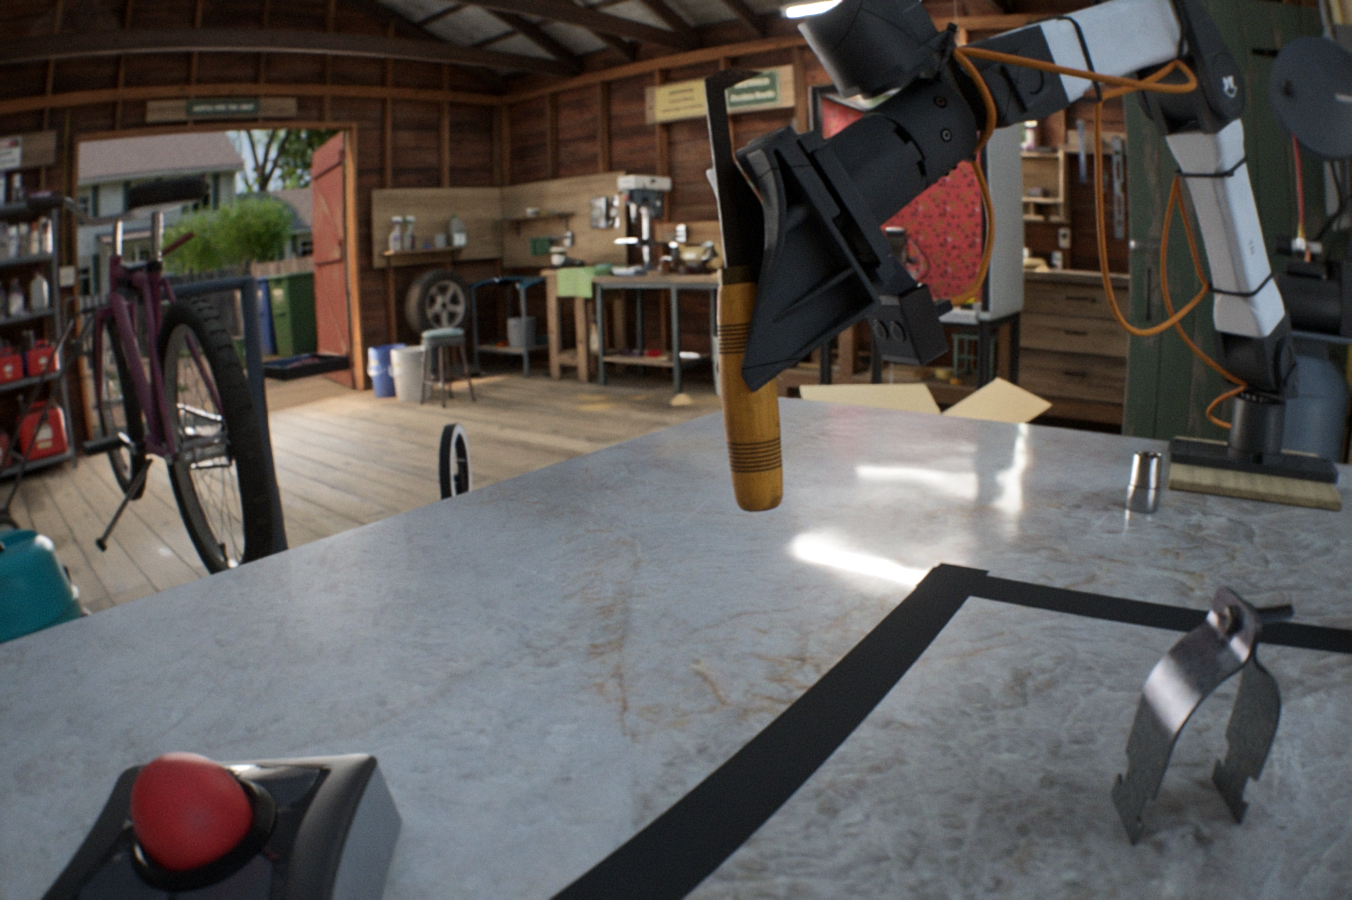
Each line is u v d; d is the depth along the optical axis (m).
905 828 0.265
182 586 0.472
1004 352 4.109
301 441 4.469
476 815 0.277
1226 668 0.213
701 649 0.416
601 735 0.337
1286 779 0.238
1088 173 4.197
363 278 6.102
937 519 0.599
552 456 4.024
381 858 0.235
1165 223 0.597
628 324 6.556
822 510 0.632
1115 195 3.995
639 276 5.628
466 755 0.317
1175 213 2.301
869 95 0.426
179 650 0.383
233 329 10.973
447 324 6.435
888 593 0.475
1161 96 0.538
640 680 0.385
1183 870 0.208
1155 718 0.235
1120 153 3.925
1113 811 0.252
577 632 0.437
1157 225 2.352
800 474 0.732
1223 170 0.528
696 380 6.134
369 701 0.355
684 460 0.790
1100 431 4.220
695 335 6.176
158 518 3.018
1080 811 0.257
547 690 0.375
